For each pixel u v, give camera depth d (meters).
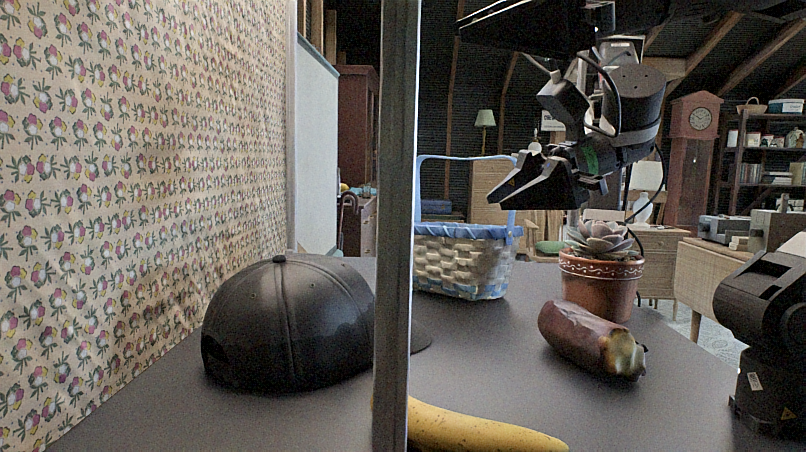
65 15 0.386
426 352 0.591
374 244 3.939
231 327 0.475
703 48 4.914
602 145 0.583
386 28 0.253
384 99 0.258
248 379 0.472
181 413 0.436
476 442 0.361
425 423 0.376
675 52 5.164
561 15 0.358
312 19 3.985
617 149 0.593
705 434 0.428
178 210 0.586
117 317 0.468
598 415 0.455
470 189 5.673
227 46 0.725
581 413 0.458
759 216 2.056
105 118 0.440
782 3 0.420
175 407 0.446
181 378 0.503
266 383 0.472
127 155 0.477
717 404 0.483
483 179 5.484
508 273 0.816
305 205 1.960
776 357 0.429
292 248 1.120
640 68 0.563
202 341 0.509
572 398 0.486
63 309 0.394
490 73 5.690
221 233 0.724
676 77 5.339
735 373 0.558
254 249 0.883
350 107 4.173
